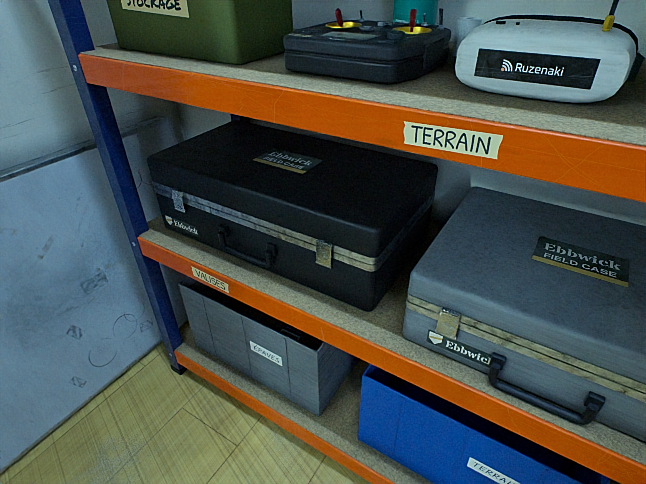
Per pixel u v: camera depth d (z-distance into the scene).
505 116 0.398
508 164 0.399
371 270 0.642
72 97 0.980
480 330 0.557
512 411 0.553
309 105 0.489
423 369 0.608
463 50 0.445
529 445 0.878
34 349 0.955
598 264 0.590
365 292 0.673
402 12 0.665
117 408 1.079
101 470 0.949
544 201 0.800
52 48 0.915
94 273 1.046
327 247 0.657
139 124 1.121
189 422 1.044
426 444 0.770
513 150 0.390
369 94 0.465
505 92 0.444
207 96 0.573
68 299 1.002
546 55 0.405
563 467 0.840
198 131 1.244
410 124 0.432
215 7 0.564
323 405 0.943
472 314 0.553
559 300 0.531
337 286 0.703
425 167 0.772
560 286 0.553
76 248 1.000
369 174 0.750
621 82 0.389
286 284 0.761
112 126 0.777
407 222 0.711
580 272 0.576
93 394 1.091
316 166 0.781
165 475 0.938
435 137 0.424
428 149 0.435
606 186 0.363
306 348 0.831
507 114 0.403
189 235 0.880
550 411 0.540
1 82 0.854
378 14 0.796
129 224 0.883
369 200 0.671
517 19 0.453
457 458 0.740
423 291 0.579
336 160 0.803
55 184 0.940
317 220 0.652
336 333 0.679
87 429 1.032
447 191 0.900
